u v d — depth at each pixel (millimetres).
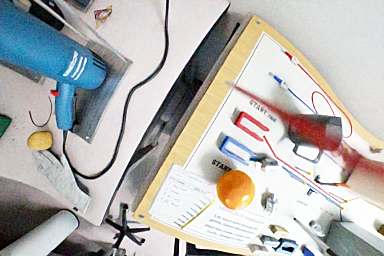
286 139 248
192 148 234
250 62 231
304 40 222
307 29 193
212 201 244
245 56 230
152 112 248
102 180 249
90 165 245
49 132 218
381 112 239
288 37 247
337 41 176
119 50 233
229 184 186
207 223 248
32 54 98
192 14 239
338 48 183
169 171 234
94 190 249
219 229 252
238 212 252
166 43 234
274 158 249
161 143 1061
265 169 219
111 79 232
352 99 249
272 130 244
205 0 238
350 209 294
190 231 247
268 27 229
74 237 1053
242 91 57
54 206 1011
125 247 1108
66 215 962
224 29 354
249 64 231
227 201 180
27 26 93
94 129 236
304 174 261
